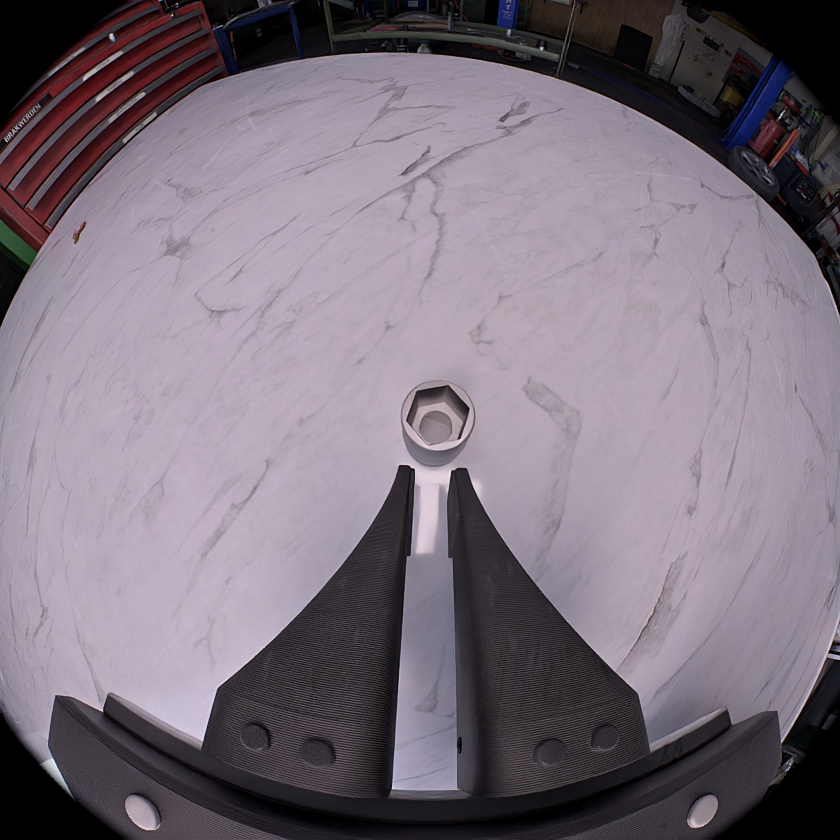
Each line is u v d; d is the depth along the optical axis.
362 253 0.163
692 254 0.169
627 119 0.228
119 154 0.266
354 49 1.809
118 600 0.118
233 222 0.176
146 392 0.148
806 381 0.145
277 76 0.272
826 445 0.131
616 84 1.694
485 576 0.056
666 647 0.111
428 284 0.158
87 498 0.133
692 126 1.590
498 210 0.171
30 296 0.191
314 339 0.152
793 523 0.119
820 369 0.149
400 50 0.859
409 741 0.105
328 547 0.130
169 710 0.101
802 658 0.081
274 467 0.138
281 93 0.243
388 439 0.140
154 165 0.221
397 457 0.138
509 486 0.135
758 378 0.146
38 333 0.170
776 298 0.165
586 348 0.149
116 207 0.206
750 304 0.161
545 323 0.152
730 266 0.169
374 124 0.202
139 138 0.272
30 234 0.218
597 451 0.137
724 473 0.132
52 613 0.107
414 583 0.126
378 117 0.206
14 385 0.158
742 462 0.133
